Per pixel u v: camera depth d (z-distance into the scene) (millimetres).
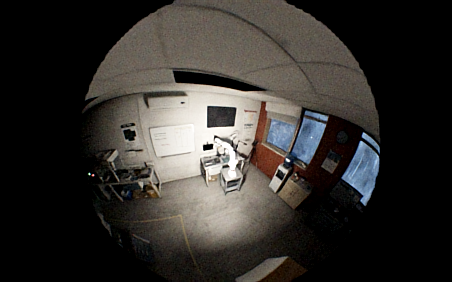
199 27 147
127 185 1163
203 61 429
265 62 372
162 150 1927
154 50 212
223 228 1440
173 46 230
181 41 209
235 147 3176
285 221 1524
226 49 299
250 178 2947
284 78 525
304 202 1806
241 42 237
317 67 228
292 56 242
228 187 2269
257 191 2445
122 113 1106
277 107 2313
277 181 2275
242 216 1729
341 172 1035
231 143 3003
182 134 2054
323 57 143
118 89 531
